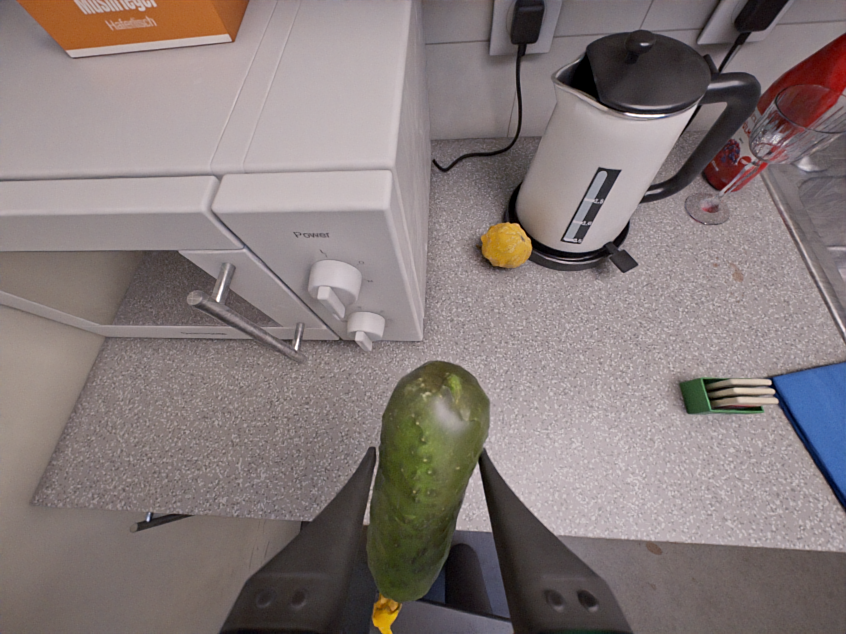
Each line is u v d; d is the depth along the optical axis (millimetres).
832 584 976
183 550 601
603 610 79
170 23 236
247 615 77
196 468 381
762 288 424
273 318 350
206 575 658
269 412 402
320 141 198
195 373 429
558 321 424
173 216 191
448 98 505
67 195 196
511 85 484
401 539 136
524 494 348
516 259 408
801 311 408
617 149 298
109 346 454
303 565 89
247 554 793
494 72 468
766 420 362
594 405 380
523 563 91
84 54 252
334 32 246
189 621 616
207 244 218
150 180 197
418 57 321
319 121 205
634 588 1003
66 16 230
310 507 357
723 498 335
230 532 730
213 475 377
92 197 194
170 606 573
